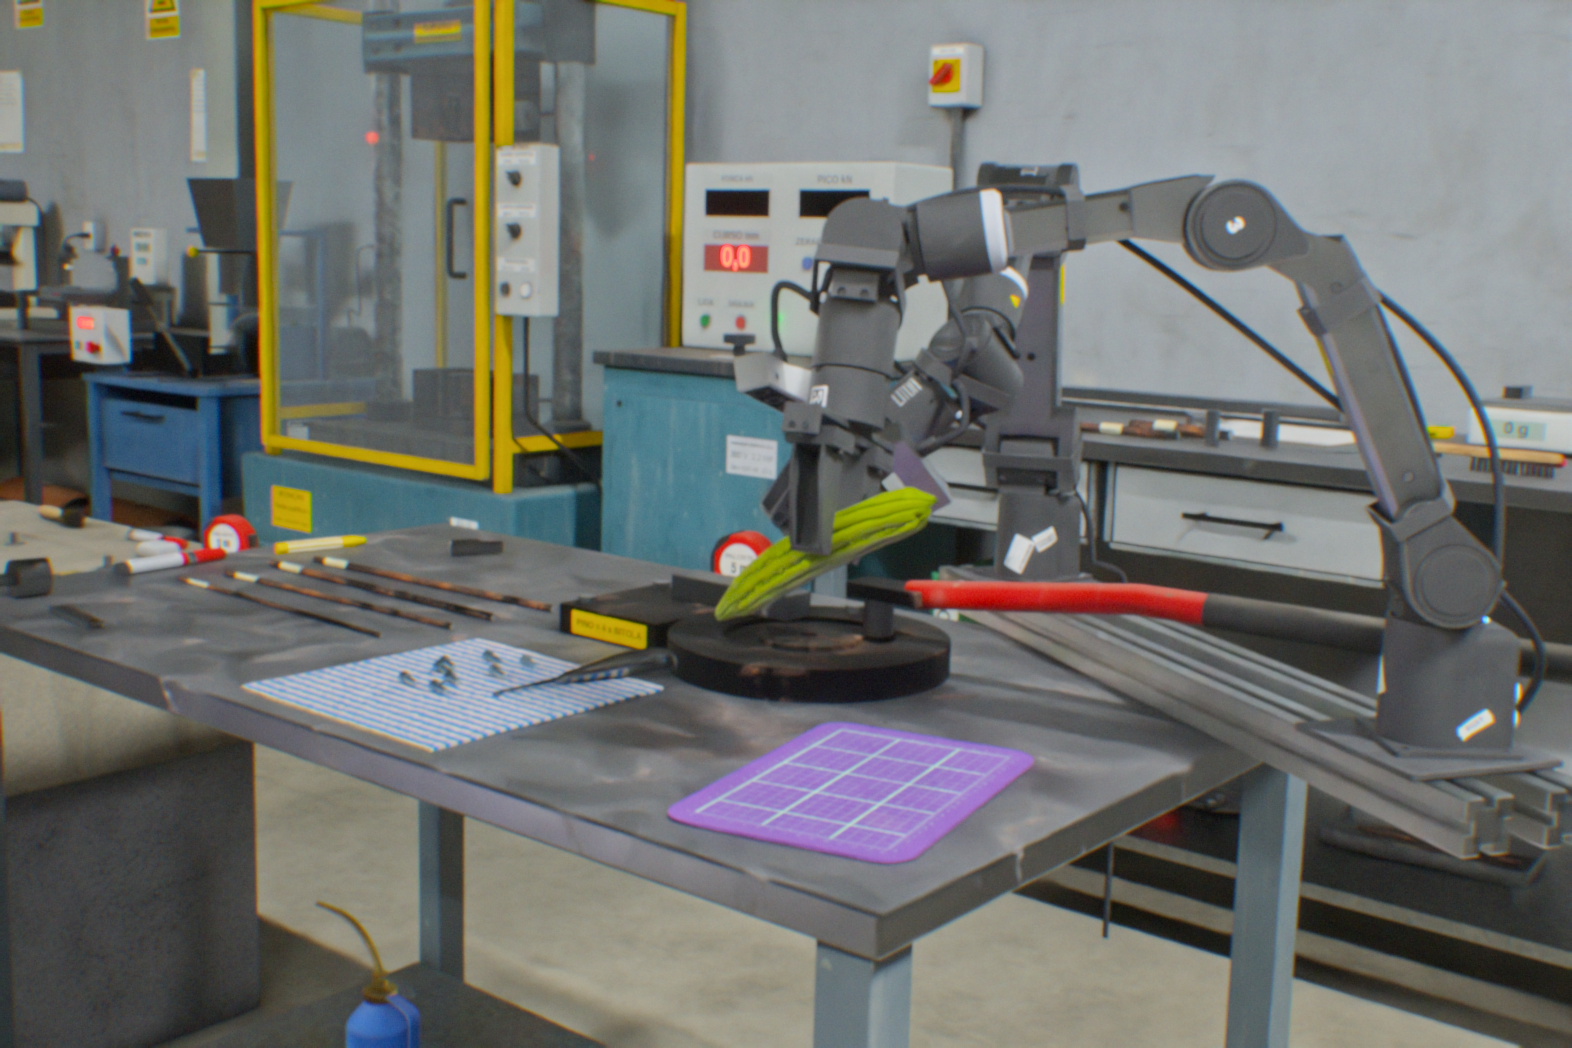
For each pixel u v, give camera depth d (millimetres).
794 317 3637
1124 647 1497
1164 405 3354
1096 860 3352
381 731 1307
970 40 3736
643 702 1422
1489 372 3113
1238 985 1550
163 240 5485
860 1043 1026
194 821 2477
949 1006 2683
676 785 1206
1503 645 1171
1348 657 3335
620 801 1168
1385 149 3192
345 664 1518
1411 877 2750
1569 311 3017
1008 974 2809
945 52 3697
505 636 1643
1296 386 3347
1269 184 3340
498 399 3749
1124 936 2980
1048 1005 2697
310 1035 2095
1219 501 2704
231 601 1762
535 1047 2081
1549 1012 2726
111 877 2384
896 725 1375
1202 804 3012
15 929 2282
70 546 2573
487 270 3703
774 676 1433
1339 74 3232
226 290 4906
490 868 3212
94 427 4926
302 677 1459
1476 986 2817
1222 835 2924
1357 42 3205
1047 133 3639
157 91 5767
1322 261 1147
